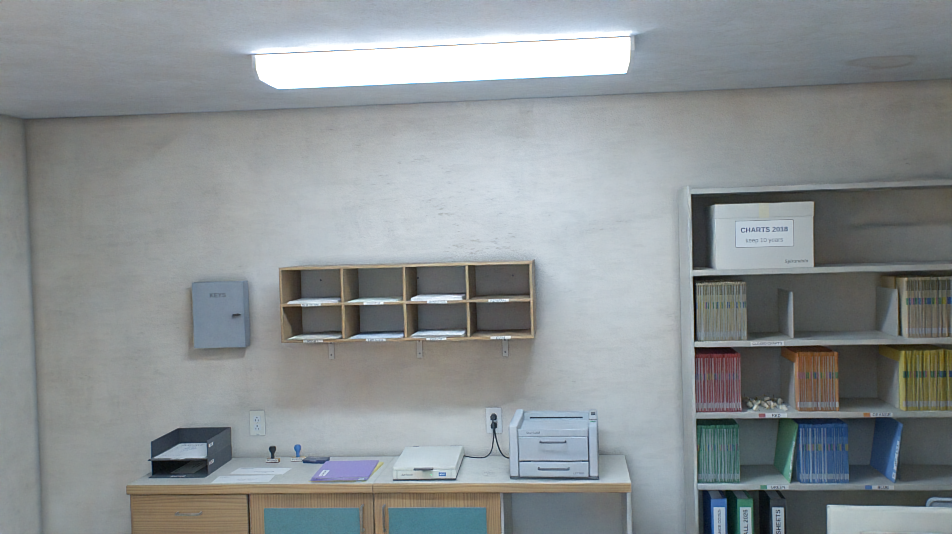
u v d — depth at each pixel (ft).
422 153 13.981
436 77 10.357
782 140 13.473
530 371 13.939
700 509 13.684
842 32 9.839
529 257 13.881
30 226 14.611
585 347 13.848
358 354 14.182
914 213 13.253
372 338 13.160
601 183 13.742
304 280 14.183
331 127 14.100
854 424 13.432
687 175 13.619
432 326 14.018
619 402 13.828
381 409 14.178
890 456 12.641
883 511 7.416
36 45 9.366
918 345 12.945
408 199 14.026
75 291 14.578
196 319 14.162
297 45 9.658
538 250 13.865
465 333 13.312
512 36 9.514
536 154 13.818
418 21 8.747
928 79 13.204
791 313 12.687
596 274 13.795
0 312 13.829
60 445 14.689
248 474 13.326
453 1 8.051
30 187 14.589
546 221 13.838
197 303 14.152
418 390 14.113
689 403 12.882
